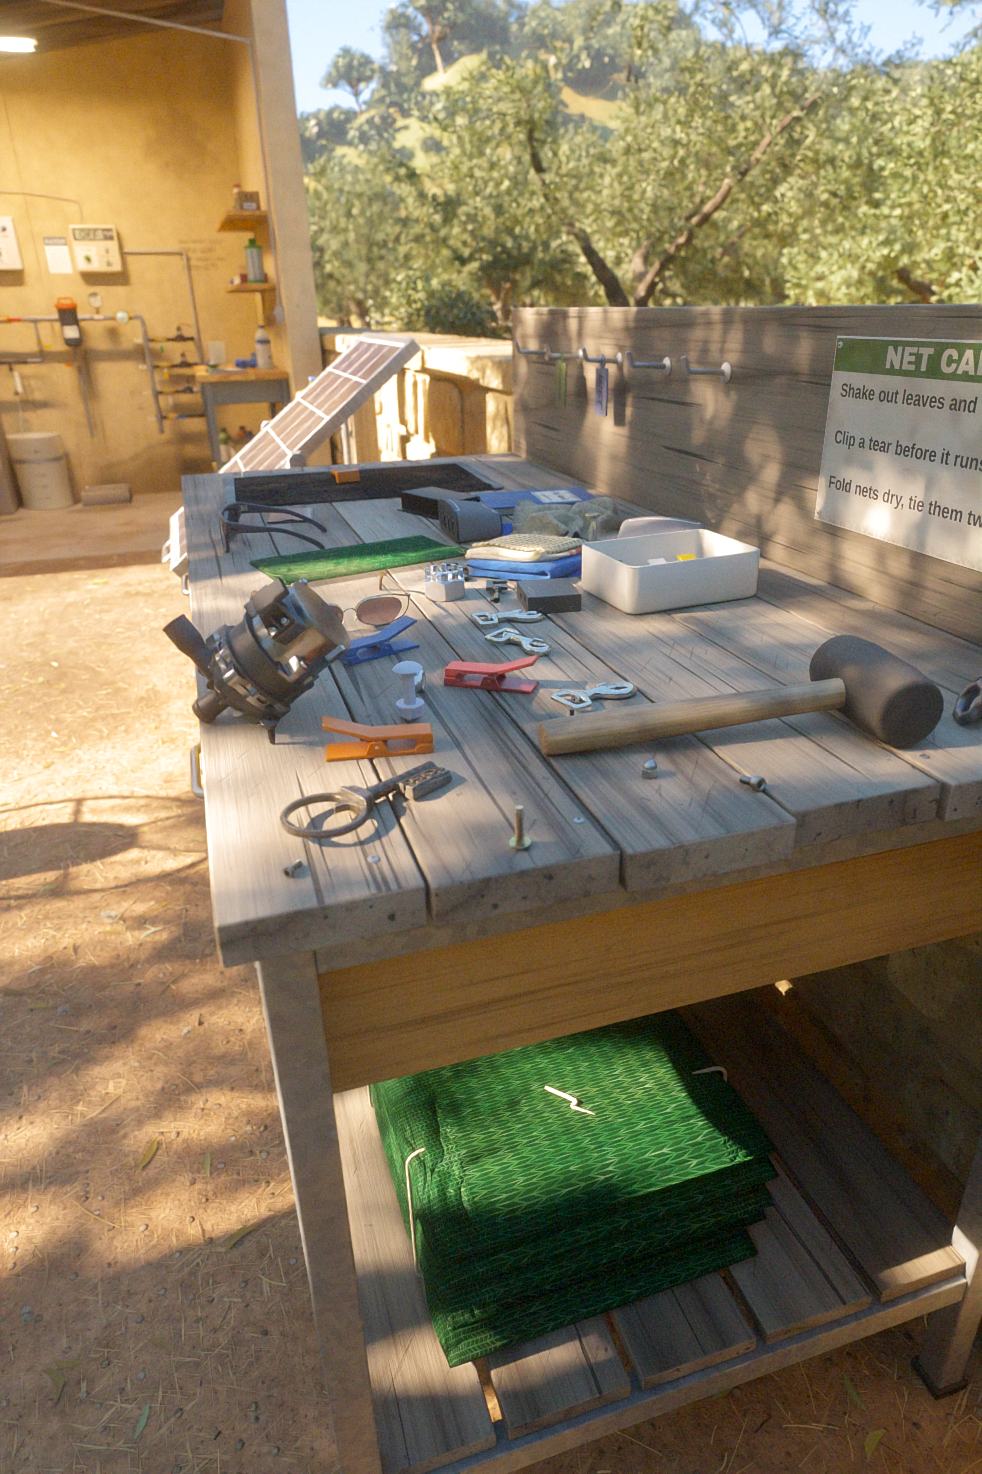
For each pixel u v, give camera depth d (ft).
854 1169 3.640
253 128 16.001
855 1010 4.194
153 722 9.601
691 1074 3.281
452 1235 2.783
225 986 5.832
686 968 2.428
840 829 2.097
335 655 2.393
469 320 42.895
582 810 2.054
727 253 67.230
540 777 2.201
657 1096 3.180
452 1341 2.990
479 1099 3.195
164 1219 4.344
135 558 15.998
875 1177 3.605
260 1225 4.301
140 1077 5.151
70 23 17.574
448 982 2.201
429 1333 3.098
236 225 17.235
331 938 1.792
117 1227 4.312
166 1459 3.444
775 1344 3.109
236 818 2.060
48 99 18.147
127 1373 3.725
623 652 2.970
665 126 60.608
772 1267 3.281
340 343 14.297
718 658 2.900
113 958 6.108
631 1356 3.035
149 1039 5.418
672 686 2.700
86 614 13.092
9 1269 4.143
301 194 15.001
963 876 2.621
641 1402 2.957
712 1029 4.350
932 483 3.015
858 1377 3.648
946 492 2.964
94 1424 3.559
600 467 5.478
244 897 1.782
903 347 3.047
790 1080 4.058
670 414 4.594
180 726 9.487
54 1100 5.016
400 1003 2.182
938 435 2.961
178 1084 5.097
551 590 3.393
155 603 13.507
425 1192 2.893
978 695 2.421
